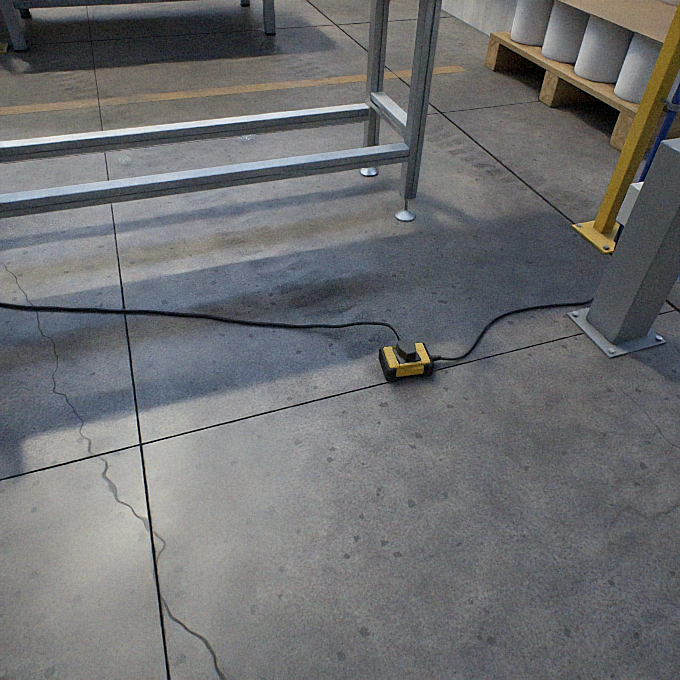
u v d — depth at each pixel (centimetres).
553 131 219.3
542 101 240.6
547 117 229.3
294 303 139.0
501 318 137.1
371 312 137.3
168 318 133.6
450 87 251.0
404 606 86.9
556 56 234.8
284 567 90.8
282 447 107.7
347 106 173.2
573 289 146.4
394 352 121.7
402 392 118.8
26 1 265.5
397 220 168.5
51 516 96.0
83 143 151.9
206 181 139.5
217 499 99.2
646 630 85.4
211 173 139.3
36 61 259.1
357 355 126.4
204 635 83.0
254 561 91.3
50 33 289.9
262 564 91.0
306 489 101.2
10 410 112.3
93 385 117.7
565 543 95.2
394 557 92.5
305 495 100.3
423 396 118.1
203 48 280.3
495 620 85.8
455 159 199.2
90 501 98.3
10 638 82.0
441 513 98.5
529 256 156.8
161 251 153.3
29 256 149.9
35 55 264.9
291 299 140.1
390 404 116.3
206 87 242.3
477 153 203.3
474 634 84.2
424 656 81.9
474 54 286.1
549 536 96.0
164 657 80.8
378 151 151.1
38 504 97.6
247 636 83.1
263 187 180.7
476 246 159.6
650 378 123.9
